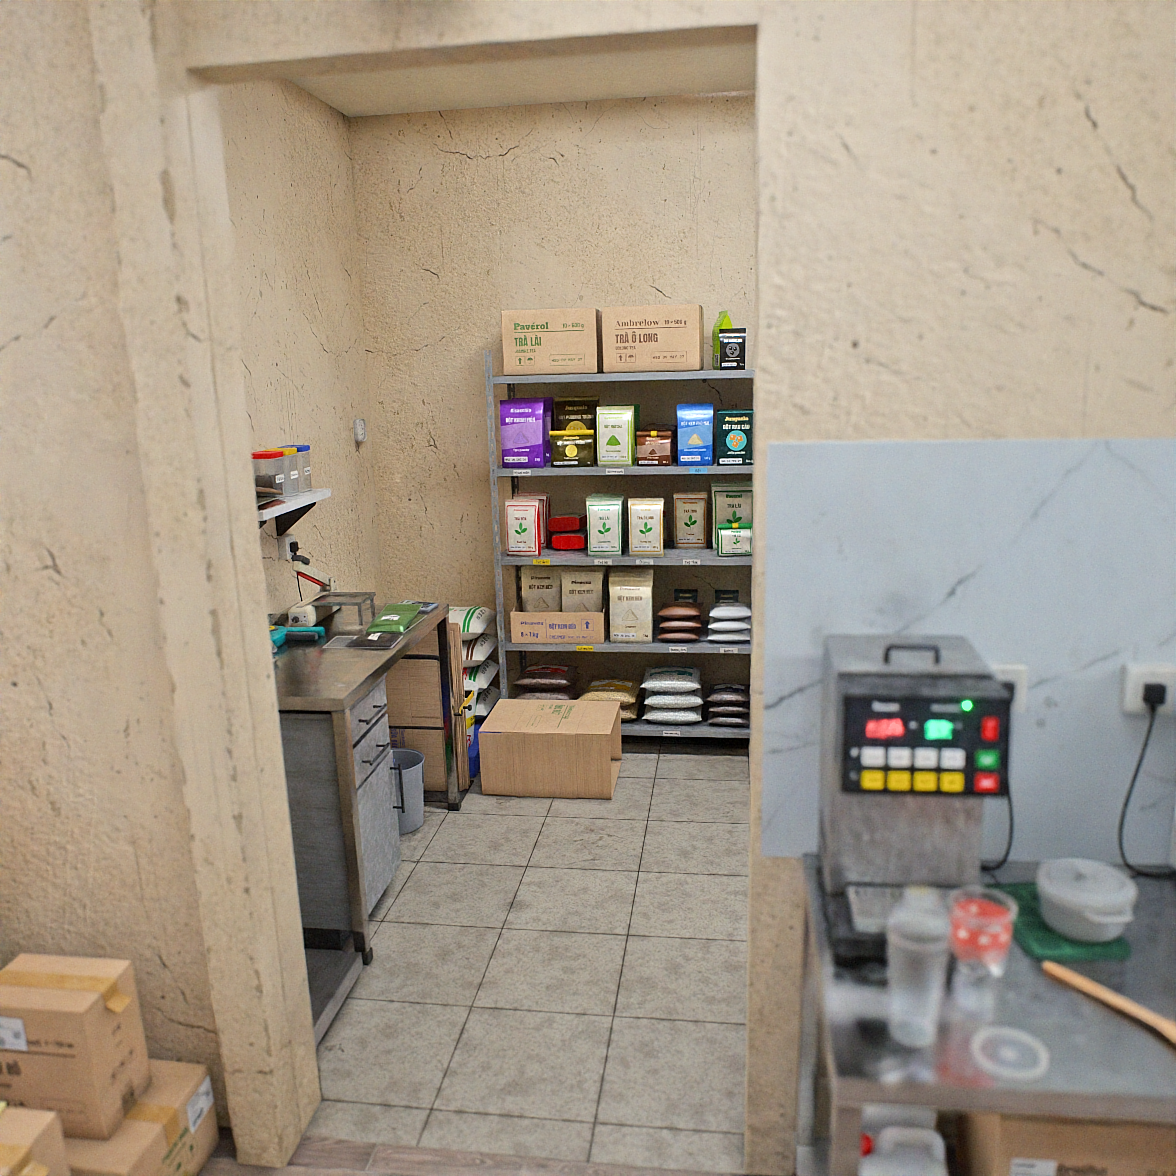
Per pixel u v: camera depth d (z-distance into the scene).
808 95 1.661
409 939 3.116
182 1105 2.139
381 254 4.604
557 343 4.189
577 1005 2.773
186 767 2.014
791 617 1.867
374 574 4.865
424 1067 2.541
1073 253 1.659
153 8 1.686
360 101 4.218
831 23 1.630
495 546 4.364
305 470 3.705
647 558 4.286
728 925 3.144
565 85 4.075
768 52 1.654
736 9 1.645
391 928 3.180
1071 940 1.627
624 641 4.418
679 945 3.045
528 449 4.274
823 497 1.807
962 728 1.496
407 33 1.726
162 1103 2.124
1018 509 1.764
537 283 4.537
